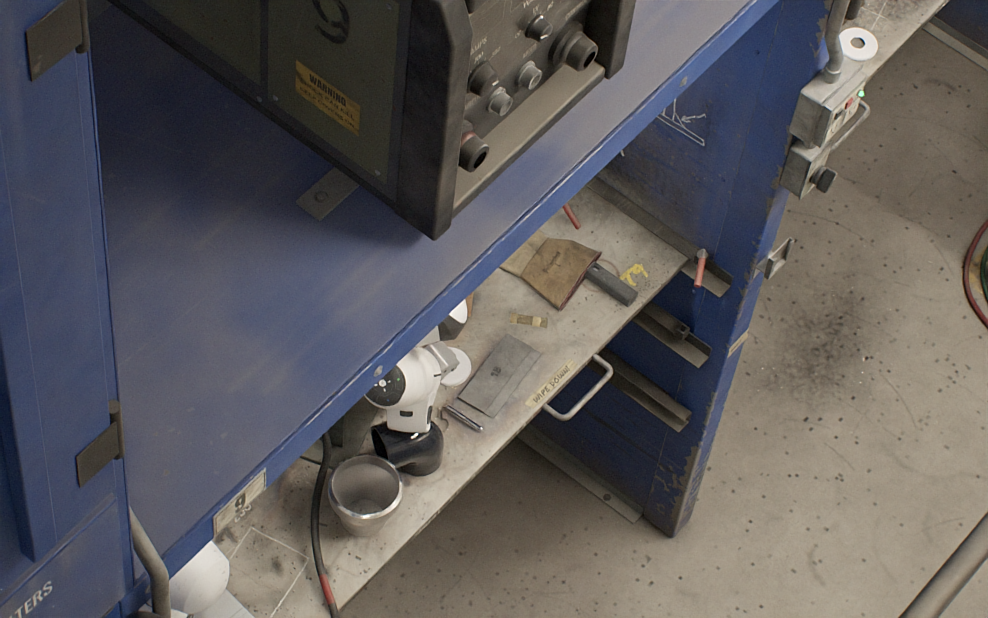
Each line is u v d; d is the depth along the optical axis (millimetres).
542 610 4895
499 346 4136
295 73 2994
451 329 3745
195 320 2984
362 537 3929
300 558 3900
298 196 3095
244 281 3020
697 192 4168
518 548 4965
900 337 5314
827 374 5247
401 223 3085
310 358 2968
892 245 5444
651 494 4937
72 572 2570
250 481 2877
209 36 3085
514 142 3098
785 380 5232
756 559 4995
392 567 4920
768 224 4105
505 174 3139
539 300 4200
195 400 2924
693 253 4263
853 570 4999
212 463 2880
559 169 3150
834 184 5523
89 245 2166
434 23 2719
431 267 3053
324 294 3019
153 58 3195
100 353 2313
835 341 5295
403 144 2931
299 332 2986
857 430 5179
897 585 4988
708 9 3313
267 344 2974
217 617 3814
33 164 2004
